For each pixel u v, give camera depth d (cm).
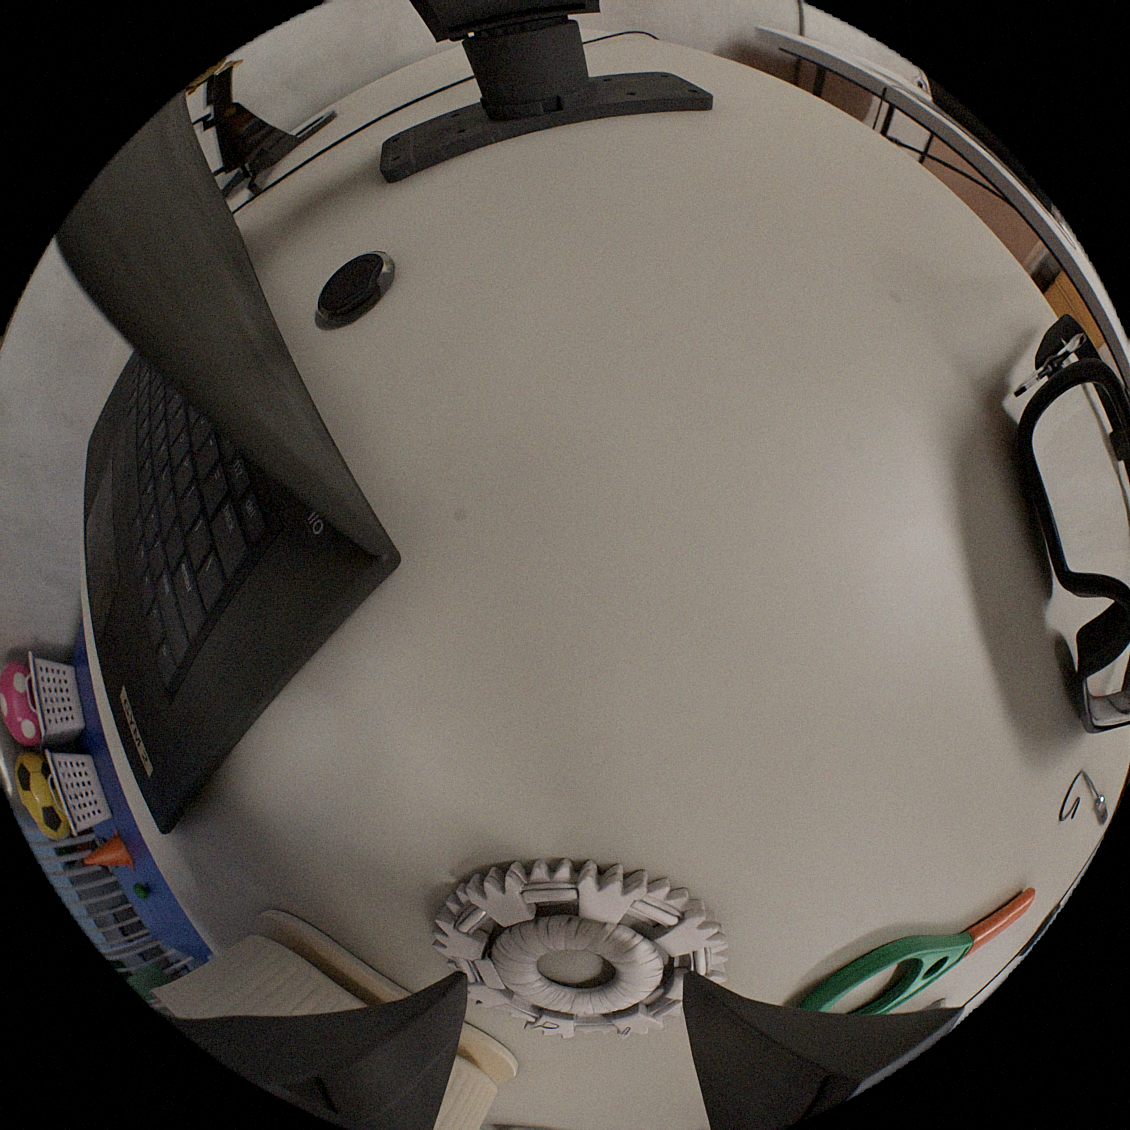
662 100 11.5
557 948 8.4
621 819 9.4
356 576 9.6
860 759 8.5
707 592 9.8
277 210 16.9
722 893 8.6
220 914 11.4
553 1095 7.3
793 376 10.0
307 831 10.8
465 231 12.6
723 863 8.8
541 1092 7.4
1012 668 7.5
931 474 8.9
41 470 29.1
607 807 9.5
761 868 8.5
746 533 9.8
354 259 12.5
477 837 9.9
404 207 13.6
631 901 8.2
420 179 13.9
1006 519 8.1
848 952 7.1
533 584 10.5
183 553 11.2
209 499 11.0
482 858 9.8
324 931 10.3
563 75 9.9
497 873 9.4
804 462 9.7
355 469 11.8
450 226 12.8
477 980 8.6
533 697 10.2
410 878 10.1
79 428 34.5
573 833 9.6
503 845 9.8
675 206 11.3
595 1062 7.7
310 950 9.6
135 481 12.9
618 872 8.8
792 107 11.5
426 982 9.4
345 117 19.6
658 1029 7.1
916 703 8.3
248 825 11.3
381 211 13.9
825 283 10.1
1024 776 6.6
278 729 11.4
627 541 10.2
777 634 9.4
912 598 8.7
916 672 8.4
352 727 10.9
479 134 12.7
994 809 6.8
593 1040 8.1
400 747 10.6
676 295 10.8
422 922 9.8
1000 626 7.8
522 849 9.7
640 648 9.9
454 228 12.7
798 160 10.8
